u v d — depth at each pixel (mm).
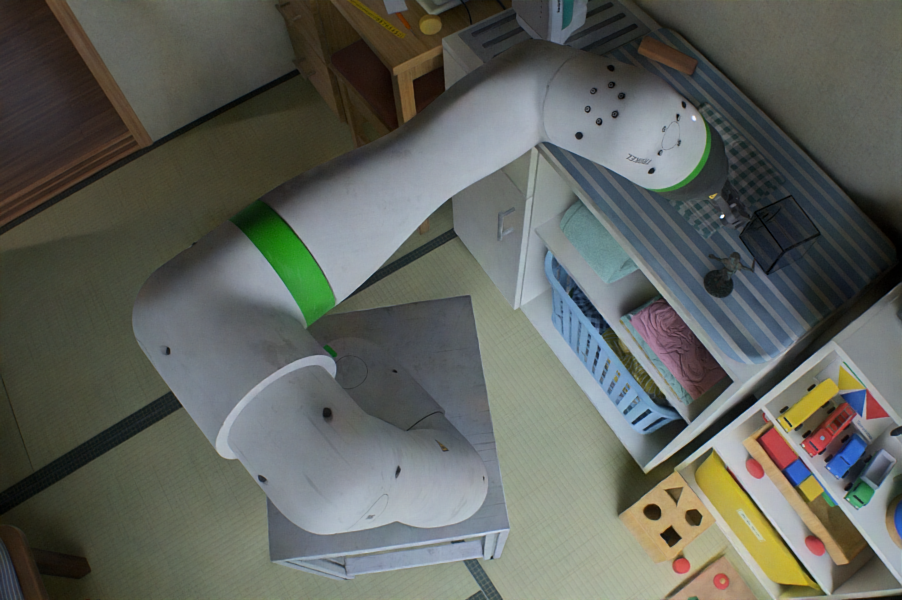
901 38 903
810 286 1048
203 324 541
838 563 1295
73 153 2179
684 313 1060
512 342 1874
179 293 554
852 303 1188
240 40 2078
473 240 1855
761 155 1144
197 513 1681
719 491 1565
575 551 1639
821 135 1140
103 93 2292
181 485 1712
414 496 628
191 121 2220
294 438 511
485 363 1849
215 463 1737
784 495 1362
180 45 1960
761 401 1180
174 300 551
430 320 1245
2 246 2028
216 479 1719
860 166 1097
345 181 616
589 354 1667
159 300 556
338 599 1595
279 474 509
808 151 1188
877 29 930
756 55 1174
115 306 1933
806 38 1055
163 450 1751
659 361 1352
